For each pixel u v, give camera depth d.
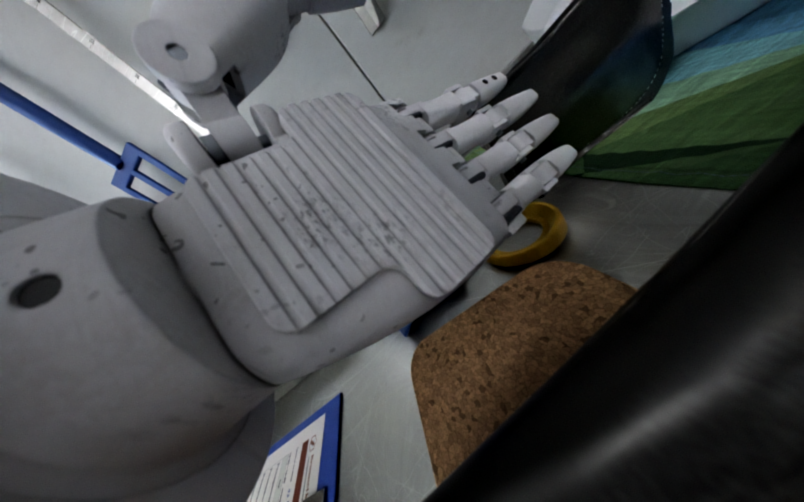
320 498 0.140
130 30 0.268
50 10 0.231
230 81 0.057
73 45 0.269
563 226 0.126
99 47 0.250
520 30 0.317
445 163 0.065
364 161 0.051
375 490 0.122
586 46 0.123
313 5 0.068
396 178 0.051
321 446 0.173
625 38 0.122
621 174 0.129
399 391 0.153
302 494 0.157
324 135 0.052
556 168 0.087
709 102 0.117
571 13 0.117
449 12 0.296
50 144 0.319
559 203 0.151
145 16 0.264
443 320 0.164
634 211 0.112
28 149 0.318
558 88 0.131
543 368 0.097
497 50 0.326
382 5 0.285
